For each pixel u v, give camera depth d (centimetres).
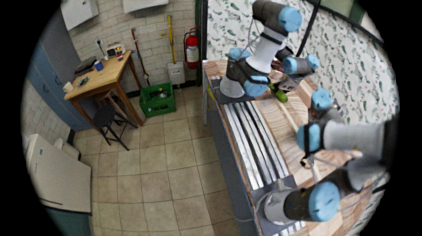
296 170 42.6
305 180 39.7
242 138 46.7
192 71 167.3
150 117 152.1
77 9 42.3
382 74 22.8
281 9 20.9
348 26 34.6
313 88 77.5
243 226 70.3
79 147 115.8
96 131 133.7
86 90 77.8
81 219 53.6
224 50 81.7
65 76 71.6
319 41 65.0
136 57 126.2
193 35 116.5
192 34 113.6
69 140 111.8
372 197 22.8
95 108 130.4
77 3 37.5
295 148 48.6
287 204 23.5
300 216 17.9
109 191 93.6
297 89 73.9
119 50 101.9
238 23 66.0
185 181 110.7
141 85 155.6
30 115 42.3
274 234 25.5
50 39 36.8
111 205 85.2
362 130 10.3
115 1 65.1
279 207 25.8
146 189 102.1
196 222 88.1
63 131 101.7
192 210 94.7
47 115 72.4
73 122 112.8
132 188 100.5
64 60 65.8
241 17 62.6
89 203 74.9
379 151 6.3
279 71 73.5
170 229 81.8
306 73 41.5
